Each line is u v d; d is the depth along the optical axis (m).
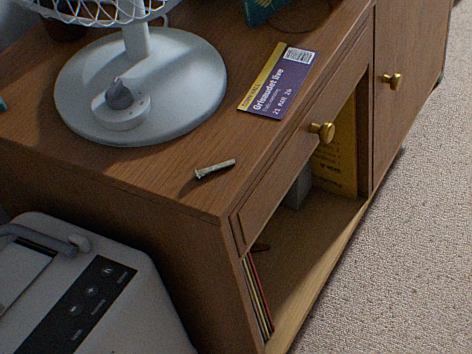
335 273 1.449
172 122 0.839
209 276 0.905
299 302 1.239
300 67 0.918
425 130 1.697
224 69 0.902
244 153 0.826
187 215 0.796
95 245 0.898
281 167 0.887
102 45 0.910
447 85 1.793
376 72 1.144
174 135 0.841
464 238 1.494
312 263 1.290
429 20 1.357
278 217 1.359
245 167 0.813
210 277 0.906
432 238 1.497
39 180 0.902
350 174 1.321
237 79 0.907
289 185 0.952
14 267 0.874
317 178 1.380
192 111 0.849
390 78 1.186
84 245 0.876
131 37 0.855
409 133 1.693
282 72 0.913
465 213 1.536
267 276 1.275
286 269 1.283
